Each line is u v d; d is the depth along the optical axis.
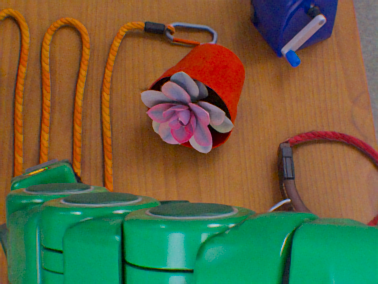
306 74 1.359
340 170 1.283
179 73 1.216
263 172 1.279
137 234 0.620
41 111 1.319
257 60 1.369
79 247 0.656
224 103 1.267
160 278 0.612
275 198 1.260
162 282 0.612
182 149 1.294
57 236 0.676
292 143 1.281
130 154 1.288
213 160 1.286
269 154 1.293
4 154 1.284
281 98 1.338
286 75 1.357
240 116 1.322
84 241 0.653
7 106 1.321
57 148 1.290
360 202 1.260
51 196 0.745
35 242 0.712
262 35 1.387
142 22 1.398
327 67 1.366
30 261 0.716
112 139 1.299
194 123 1.244
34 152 1.286
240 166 1.282
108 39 1.382
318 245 0.572
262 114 1.324
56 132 1.302
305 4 1.309
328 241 0.571
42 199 0.743
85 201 0.682
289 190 1.233
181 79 1.225
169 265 0.609
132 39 1.383
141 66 1.359
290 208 1.230
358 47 1.384
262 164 1.285
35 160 1.280
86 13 1.404
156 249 0.612
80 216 0.667
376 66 2.388
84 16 1.401
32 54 1.366
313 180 1.274
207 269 0.596
